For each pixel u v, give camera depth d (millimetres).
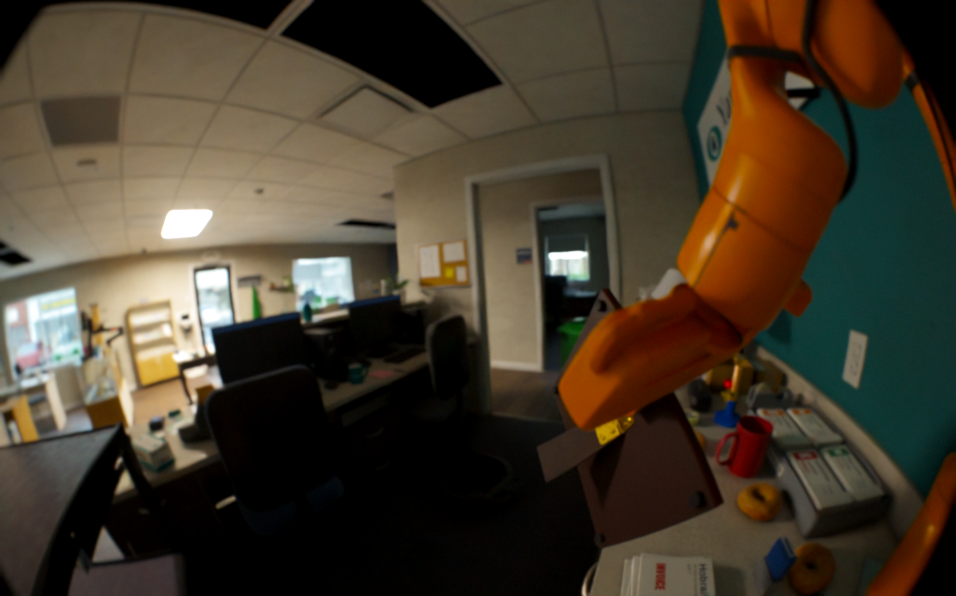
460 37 987
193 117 1015
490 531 1305
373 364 1931
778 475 290
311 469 945
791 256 79
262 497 779
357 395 1444
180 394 3183
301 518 916
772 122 59
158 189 1628
